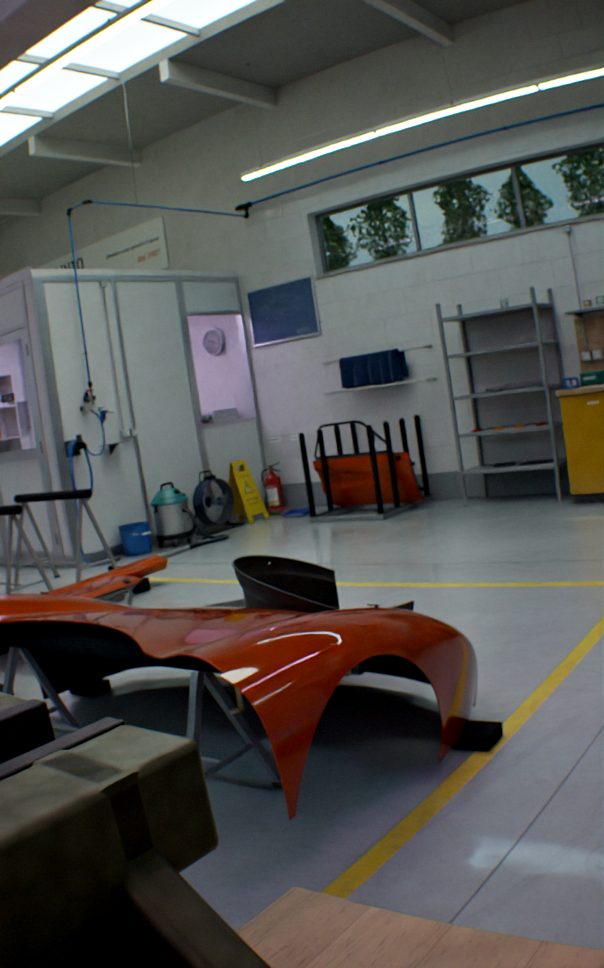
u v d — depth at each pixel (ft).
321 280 26.897
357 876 5.920
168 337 26.109
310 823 6.922
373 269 25.677
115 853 0.583
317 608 11.104
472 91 22.584
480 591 13.995
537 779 6.995
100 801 0.578
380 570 16.931
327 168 26.034
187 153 29.470
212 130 28.600
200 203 29.455
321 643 6.174
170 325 26.206
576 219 21.459
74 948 0.602
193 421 26.791
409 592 14.751
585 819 6.100
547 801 6.550
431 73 23.234
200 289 27.402
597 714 8.115
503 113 22.163
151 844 0.612
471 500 24.351
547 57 20.988
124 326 24.651
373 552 18.917
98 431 23.645
